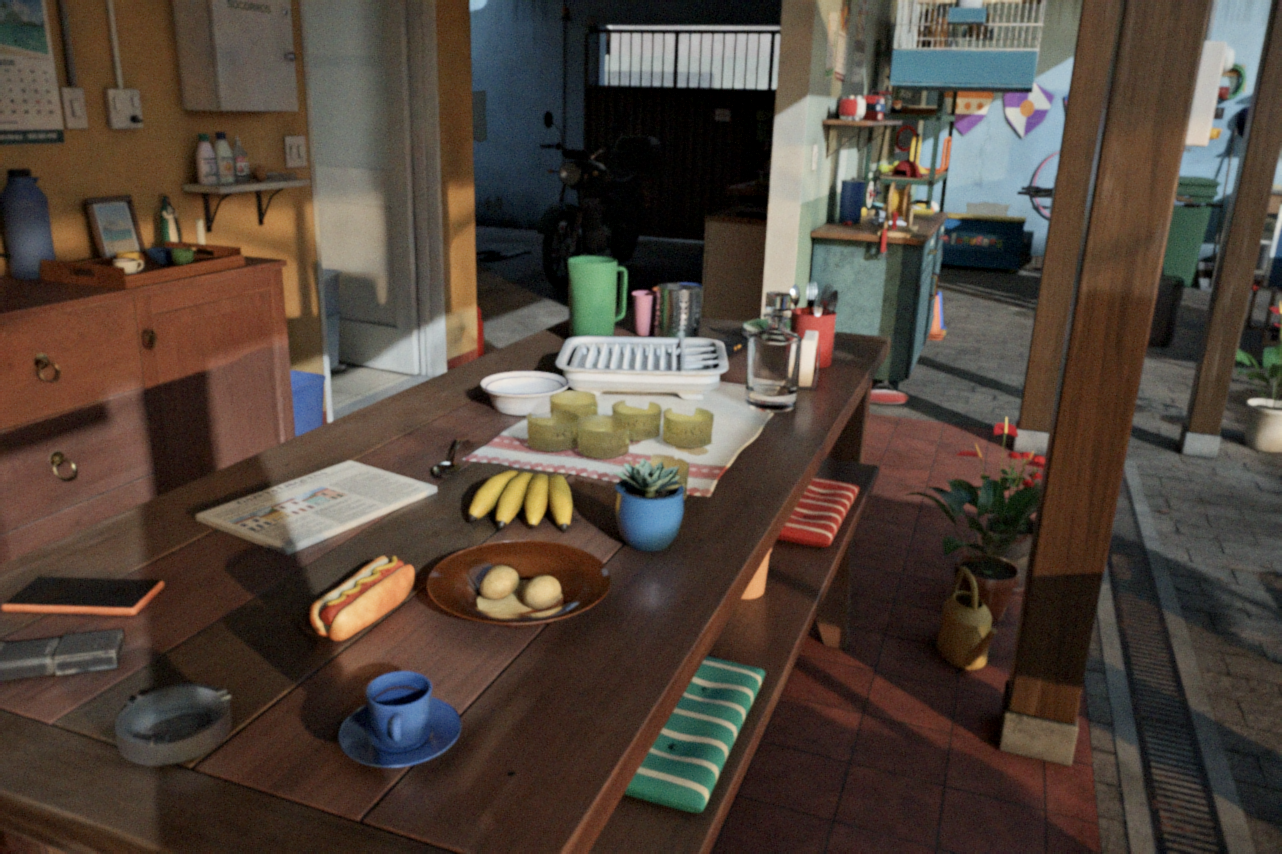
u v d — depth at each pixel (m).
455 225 4.978
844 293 4.929
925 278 5.119
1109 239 1.864
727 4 9.697
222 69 3.208
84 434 2.571
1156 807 2.048
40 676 1.048
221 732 0.940
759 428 1.933
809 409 2.072
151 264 2.985
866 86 5.878
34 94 2.782
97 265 2.640
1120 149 1.817
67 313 2.476
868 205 5.771
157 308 2.738
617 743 0.966
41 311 2.395
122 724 0.927
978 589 2.741
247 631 1.147
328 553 1.350
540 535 1.428
